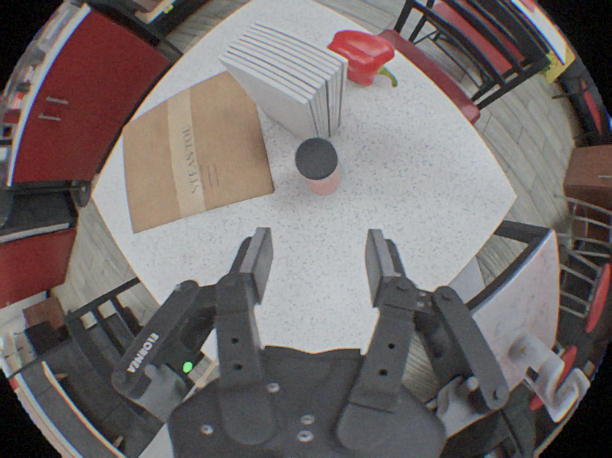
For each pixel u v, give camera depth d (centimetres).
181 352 7.6
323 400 5.3
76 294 145.0
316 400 5.3
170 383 5.9
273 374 6.0
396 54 26.8
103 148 103.9
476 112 48.7
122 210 36.0
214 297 9.1
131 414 71.9
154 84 107.0
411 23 84.9
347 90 28.8
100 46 46.6
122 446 46.8
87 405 50.2
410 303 7.7
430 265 30.3
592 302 23.3
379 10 86.3
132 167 34.2
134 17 50.9
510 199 27.0
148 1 52.0
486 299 35.7
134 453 48.8
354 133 29.6
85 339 39.5
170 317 7.5
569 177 71.5
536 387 18.1
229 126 31.2
